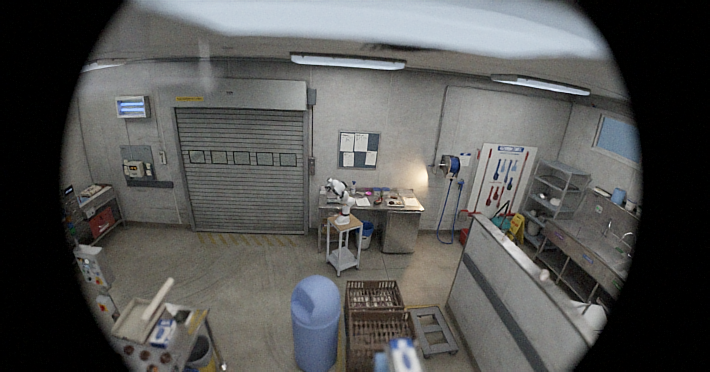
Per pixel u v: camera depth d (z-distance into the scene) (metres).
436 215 4.813
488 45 0.843
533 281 1.830
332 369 2.462
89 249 1.756
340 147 4.149
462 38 0.784
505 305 2.138
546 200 4.394
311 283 2.205
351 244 4.517
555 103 4.115
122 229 4.315
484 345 2.371
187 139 3.884
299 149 4.092
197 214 4.404
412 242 4.249
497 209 4.852
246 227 4.566
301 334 2.198
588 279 3.510
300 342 2.257
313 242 4.501
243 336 2.720
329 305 2.129
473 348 2.555
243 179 4.210
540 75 2.430
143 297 3.004
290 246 4.352
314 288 2.160
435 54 1.887
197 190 4.226
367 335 2.253
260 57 3.440
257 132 3.930
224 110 3.764
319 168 4.289
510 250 2.165
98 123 3.687
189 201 4.263
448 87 3.875
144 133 3.837
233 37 1.613
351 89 3.838
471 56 1.815
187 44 1.925
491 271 2.392
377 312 2.368
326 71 3.715
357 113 3.982
